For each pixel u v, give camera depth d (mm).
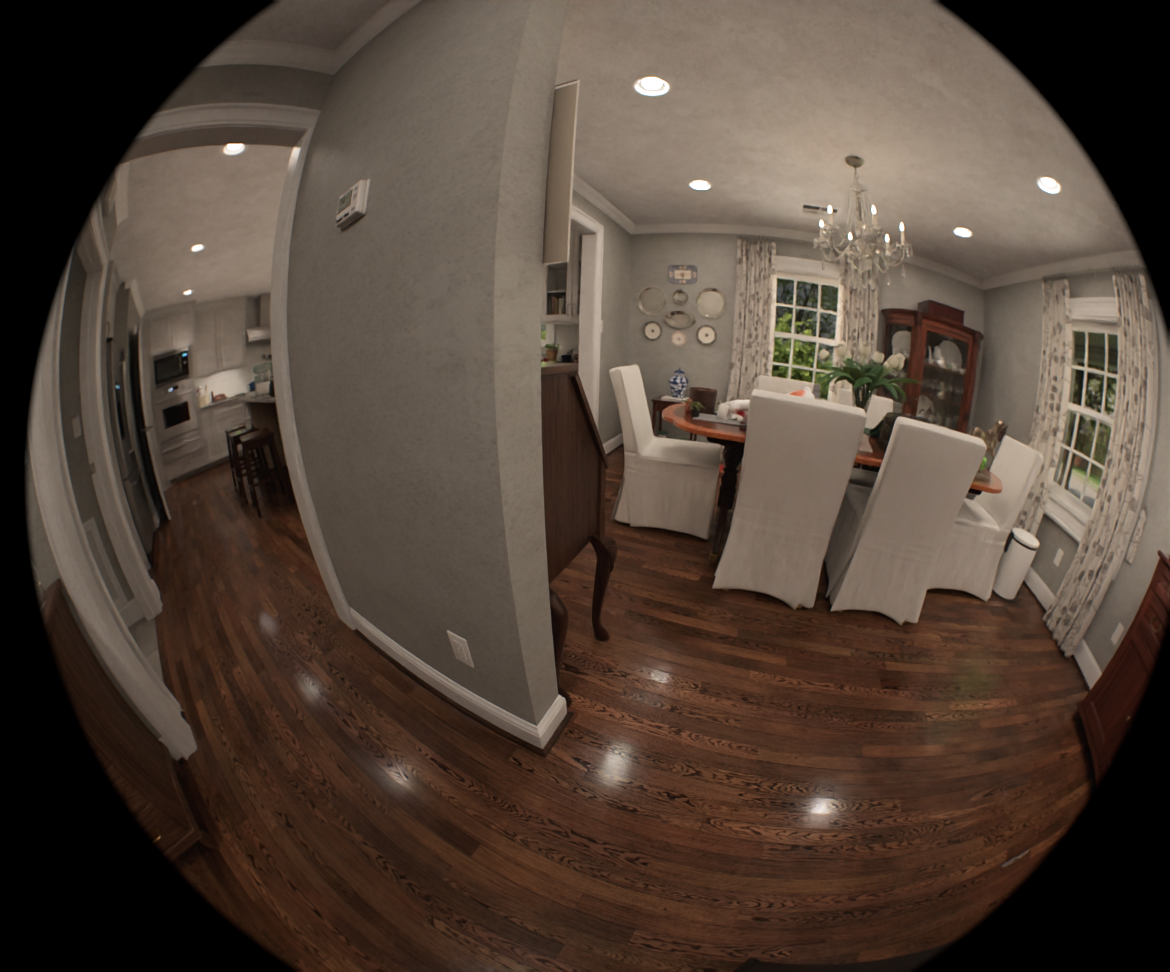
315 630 1174
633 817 683
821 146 1132
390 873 388
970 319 2052
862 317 2566
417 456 655
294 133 466
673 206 2543
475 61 313
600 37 606
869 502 1294
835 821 549
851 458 1185
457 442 594
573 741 929
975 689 781
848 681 1059
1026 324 1277
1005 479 1234
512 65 305
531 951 265
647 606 1575
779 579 1532
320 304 675
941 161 707
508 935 303
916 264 2164
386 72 361
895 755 688
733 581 1630
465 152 400
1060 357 867
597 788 774
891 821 465
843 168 1271
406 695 1001
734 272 3025
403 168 452
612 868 530
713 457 2097
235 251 1584
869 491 1652
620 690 1133
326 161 527
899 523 1217
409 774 718
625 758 875
